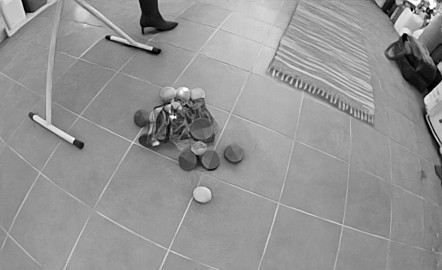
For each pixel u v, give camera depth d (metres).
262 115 0.974
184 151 0.789
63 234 0.585
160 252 0.632
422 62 1.287
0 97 0.785
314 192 0.824
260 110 0.987
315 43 1.388
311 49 1.332
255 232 0.715
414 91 1.431
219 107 0.958
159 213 0.696
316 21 1.599
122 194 0.703
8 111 0.759
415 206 0.861
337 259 0.694
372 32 1.840
